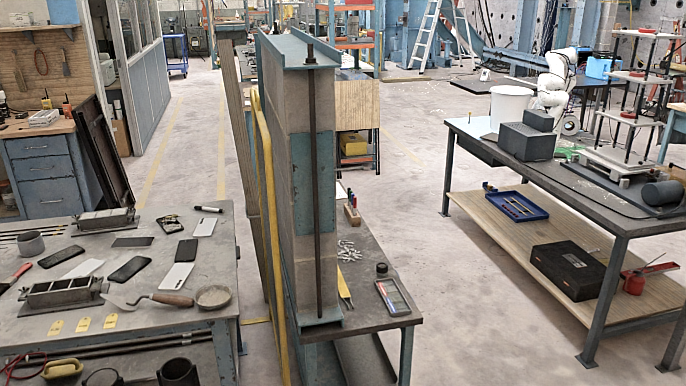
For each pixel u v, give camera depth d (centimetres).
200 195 396.8
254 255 306.9
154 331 129.9
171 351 192.7
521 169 244.4
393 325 152.6
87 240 167.9
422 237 326.4
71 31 327.6
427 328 239.1
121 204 340.0
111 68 490.2
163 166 463.1
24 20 305.1
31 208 307.9
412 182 417.8
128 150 489.6
